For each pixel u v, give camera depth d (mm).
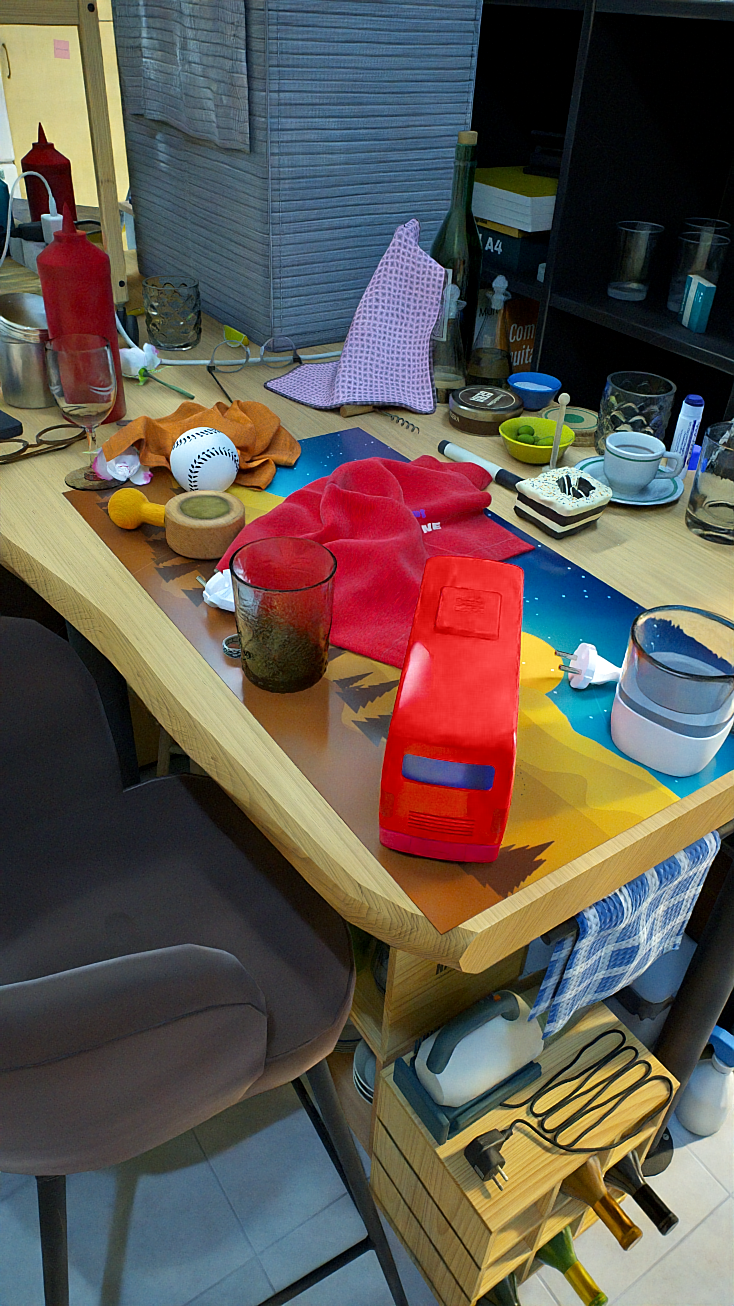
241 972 640
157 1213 1368
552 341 1410
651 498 1006
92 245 1022
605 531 950
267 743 663
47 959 855
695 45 1270
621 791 637
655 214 1394
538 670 747
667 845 634
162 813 1011
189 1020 621
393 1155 1256
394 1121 1211
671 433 1679
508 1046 1136
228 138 1244
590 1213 1365
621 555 910
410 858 580
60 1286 859
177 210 1460
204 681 718
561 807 622
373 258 1362
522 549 898
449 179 1365
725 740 686
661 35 1229
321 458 1059
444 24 1237
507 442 1059
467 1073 1107
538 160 1517
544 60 1557
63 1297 868
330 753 655
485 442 1122
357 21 1169
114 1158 732
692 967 1209
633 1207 1405
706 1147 1483
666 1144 1480
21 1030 539
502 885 566
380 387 1189
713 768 661
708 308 1202
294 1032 808
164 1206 1376
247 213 1279
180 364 1291
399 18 1197
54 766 966
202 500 876
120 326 1273
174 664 734
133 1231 1347
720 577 884
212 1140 1457
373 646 756
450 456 1071
